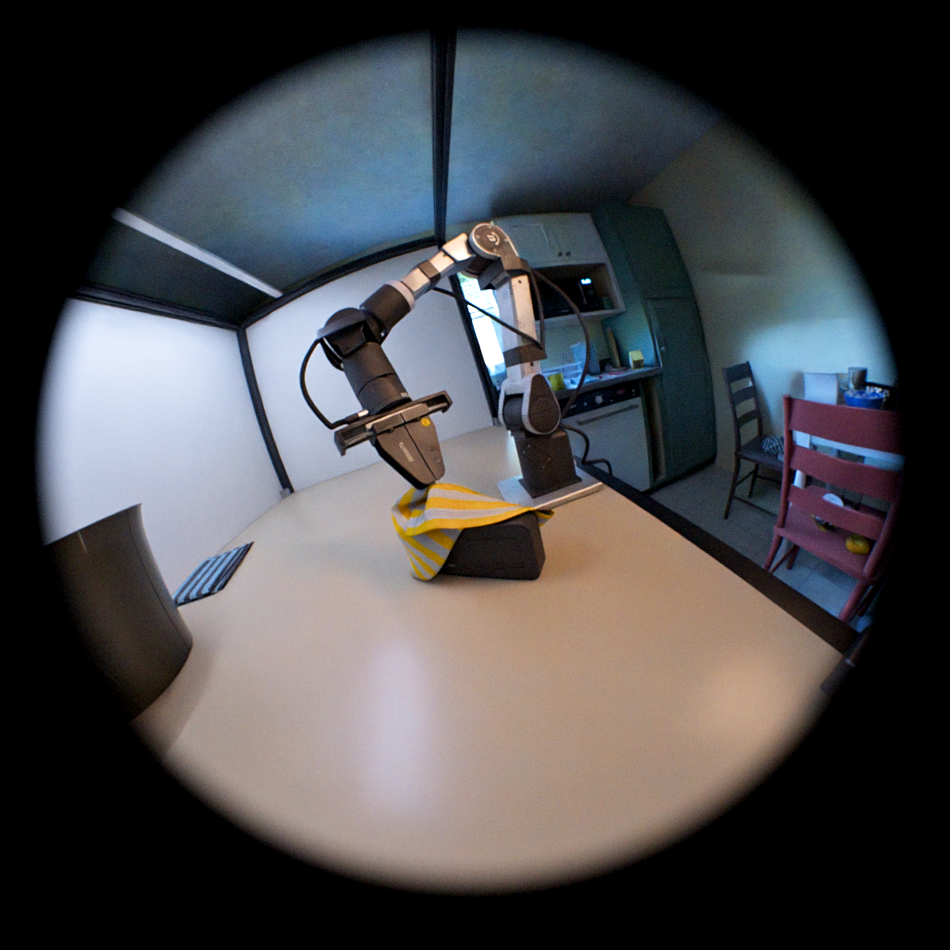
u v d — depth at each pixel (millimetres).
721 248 949
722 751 57
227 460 808
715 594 158
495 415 1175
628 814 51
